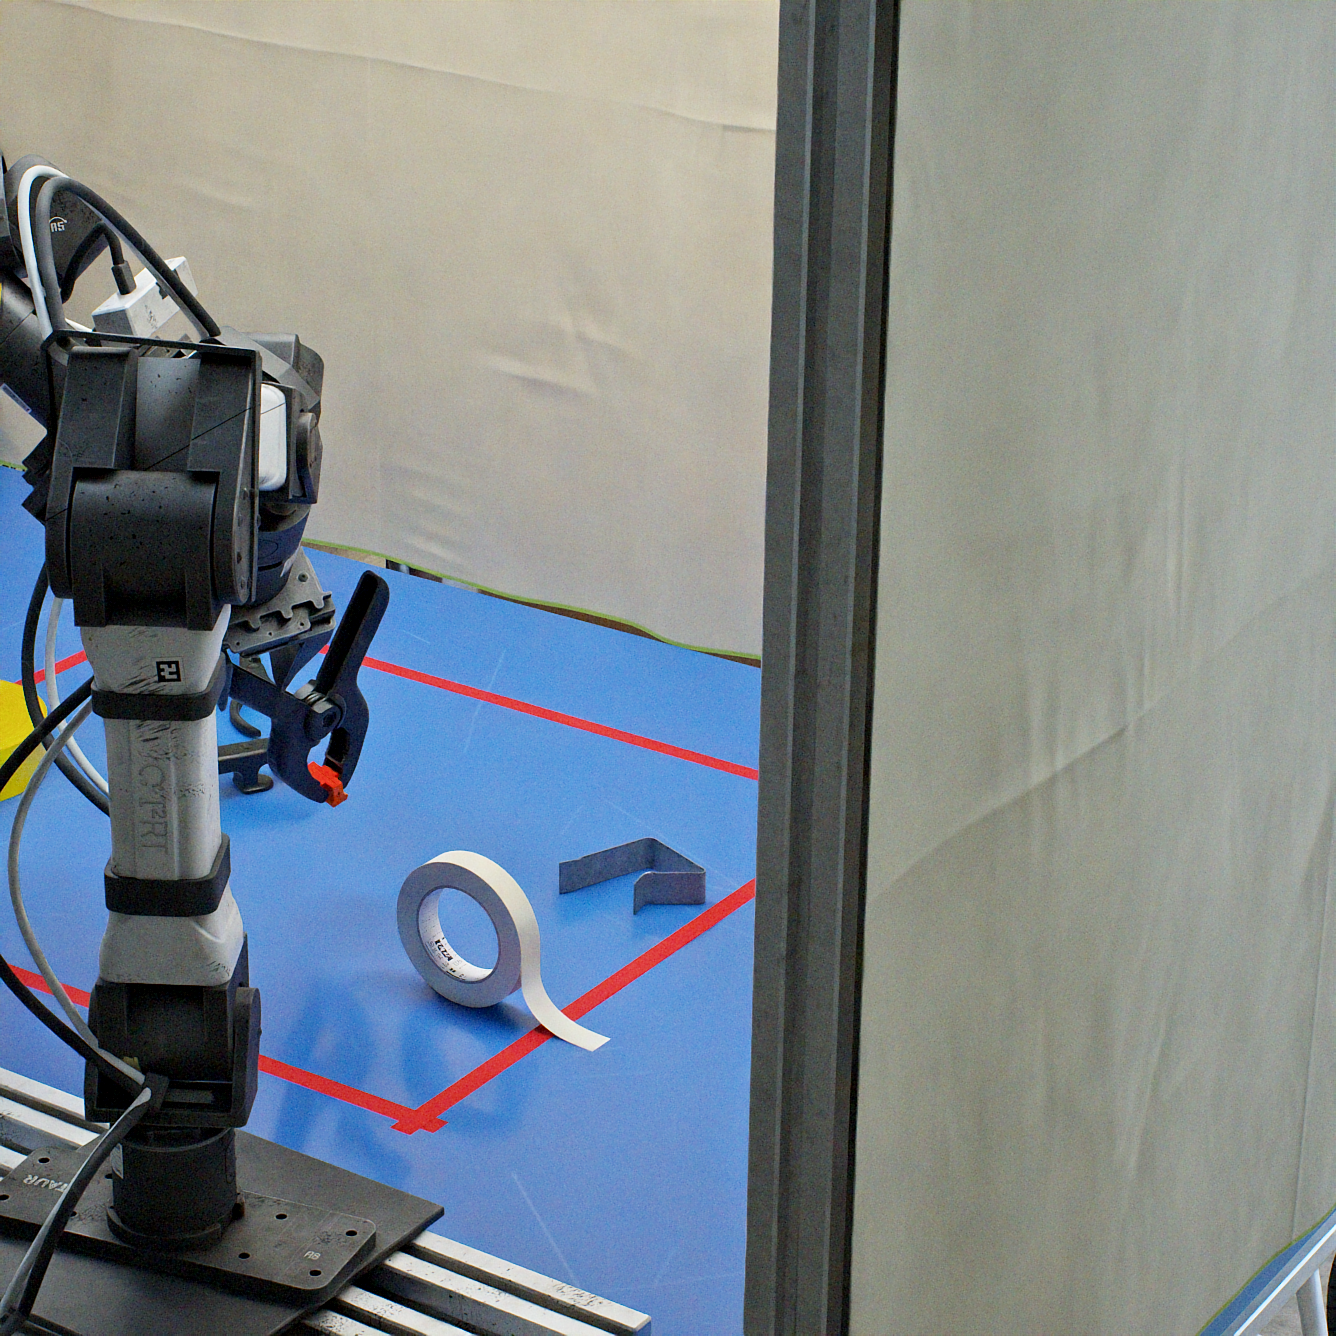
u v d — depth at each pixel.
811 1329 1.463
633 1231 1.907
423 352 2.720
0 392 2.981
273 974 2.171
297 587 2.070
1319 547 1.703
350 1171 1.872
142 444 1.717
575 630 2.685
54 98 2.852
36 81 2.852
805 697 1.369
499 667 2.617
